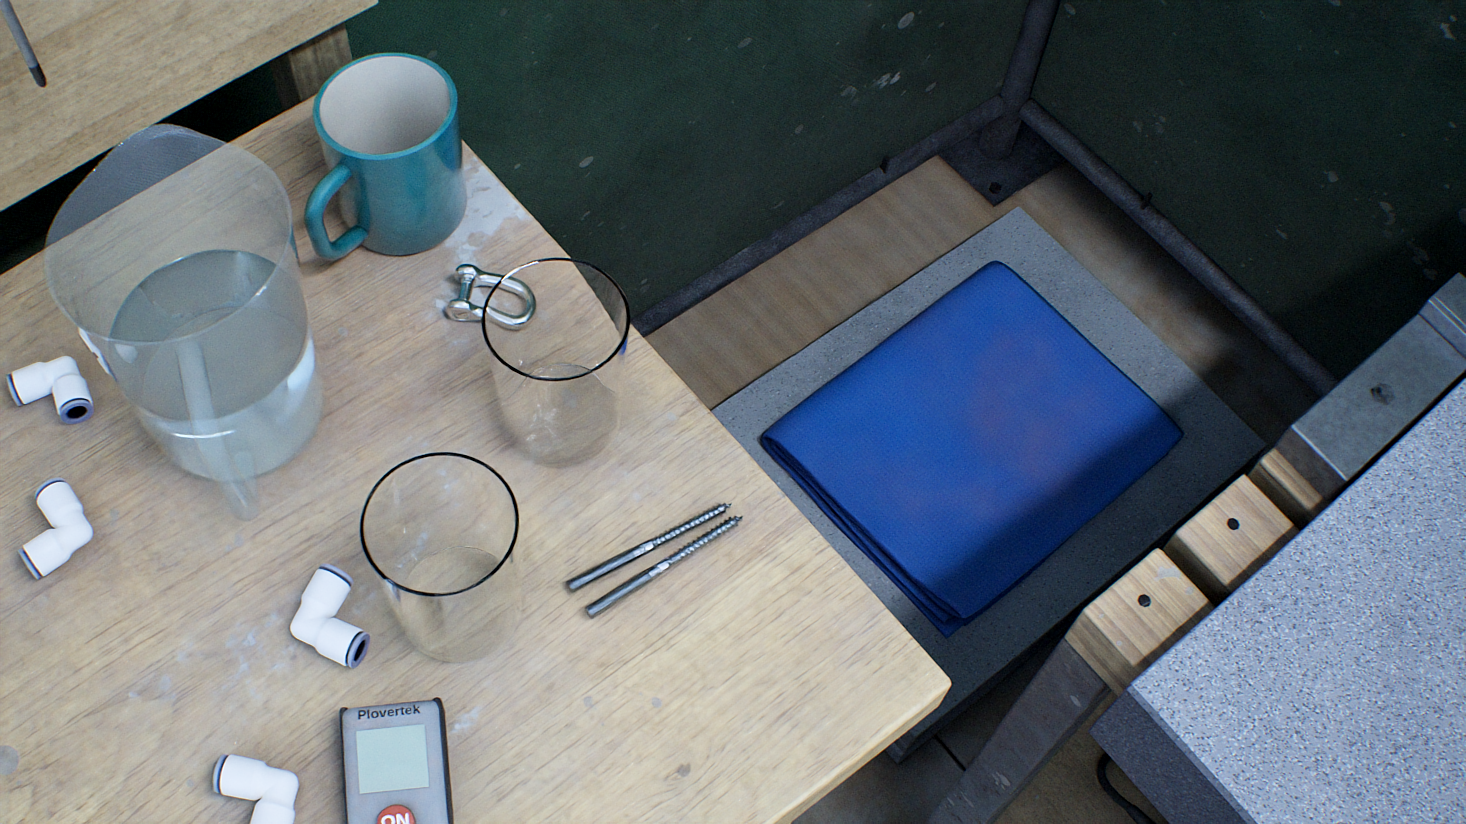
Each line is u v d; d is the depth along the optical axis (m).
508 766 0.727
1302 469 0.870
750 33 1.436
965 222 1.985
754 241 1.782
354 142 0.864
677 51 1.383
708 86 1.463
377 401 0.824
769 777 0.725
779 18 1.447
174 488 0.797
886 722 0.739
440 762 0.705
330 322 0.849
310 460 0.806
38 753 0.726
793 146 1.666
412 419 0.819
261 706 0.740
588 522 0.790
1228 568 0.845
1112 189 1.855
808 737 0.735
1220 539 0.854
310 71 0.933
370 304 0.854
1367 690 0.777
